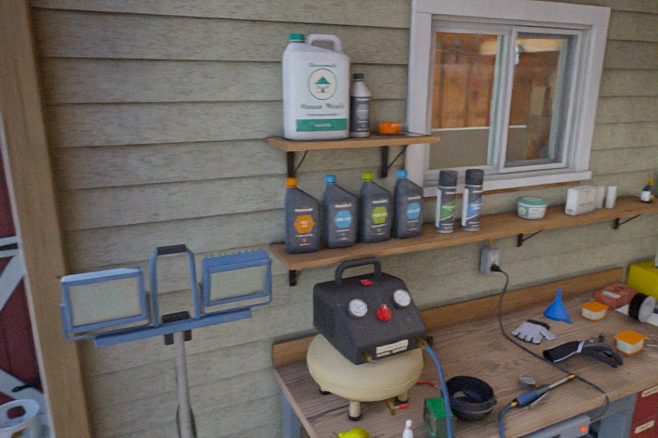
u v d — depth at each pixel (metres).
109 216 1.412
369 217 1.621
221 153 1.508
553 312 2.109
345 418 1.487
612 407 1.695
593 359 1.808
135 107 1.380
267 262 1.276
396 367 1.433
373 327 1.409
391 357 1.449
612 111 2.181
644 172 2.386
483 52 6.072
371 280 1.543
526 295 2.198
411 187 1.664
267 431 1.827
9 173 1.206
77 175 1.353
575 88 2.068
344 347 1.407
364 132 1.530
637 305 2.056
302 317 1.768
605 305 2.132
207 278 1.226
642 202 2.228
